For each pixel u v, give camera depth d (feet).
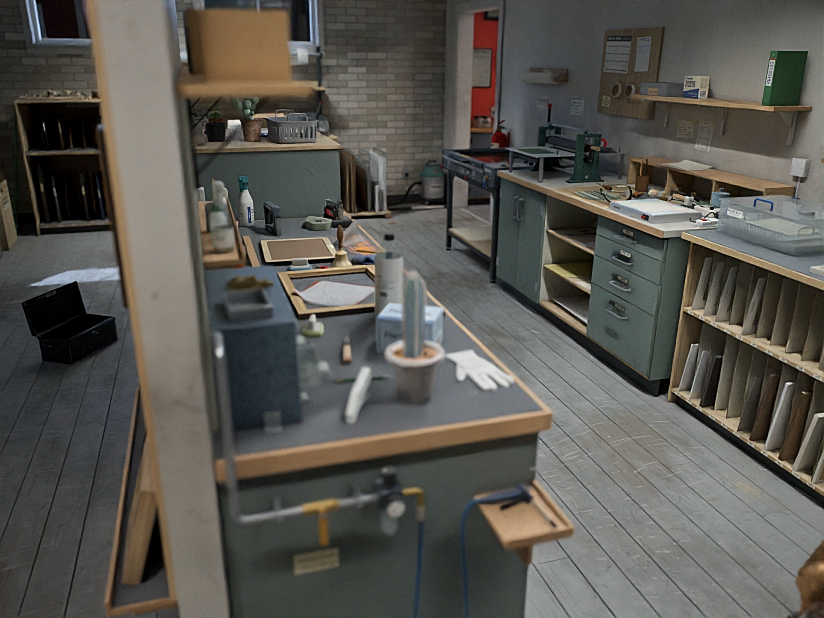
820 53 10.776
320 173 11.493
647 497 9.238
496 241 17.659
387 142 26.785
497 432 5.180
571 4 17.503
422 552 5.407
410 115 26.701
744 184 11.665
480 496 5.352
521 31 20.224
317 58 24.886
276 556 5.021
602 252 12.734
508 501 5.294
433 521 5.338
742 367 10.451
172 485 4.537
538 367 13.113
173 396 4.339
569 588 7.639
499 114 22.192
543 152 15.310
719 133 13.012
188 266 4.102
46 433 10.688
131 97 3.719
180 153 4.072
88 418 11.140
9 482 9.454
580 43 17.278
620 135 16.033
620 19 15.610
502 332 14.775
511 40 20.896
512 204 15.903
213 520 4.712
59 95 22.110
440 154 27.570
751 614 7.295
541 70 19.186
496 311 16.000
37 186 22.746
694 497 9.247
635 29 15.032
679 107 14.007
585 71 17.183
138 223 3.940
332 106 25.733
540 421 5.265
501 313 15.877
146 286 4.069
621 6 15.528
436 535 5.392
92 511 8.867
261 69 4.092
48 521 8.669
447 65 26.202
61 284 17.655
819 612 5.655
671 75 14.146
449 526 5.401
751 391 9.988
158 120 3.795
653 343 11.605
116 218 4.841
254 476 4.753
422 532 5.123
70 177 23.861
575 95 17.728
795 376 9.675
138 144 3.805
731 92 12.625
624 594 7.558
